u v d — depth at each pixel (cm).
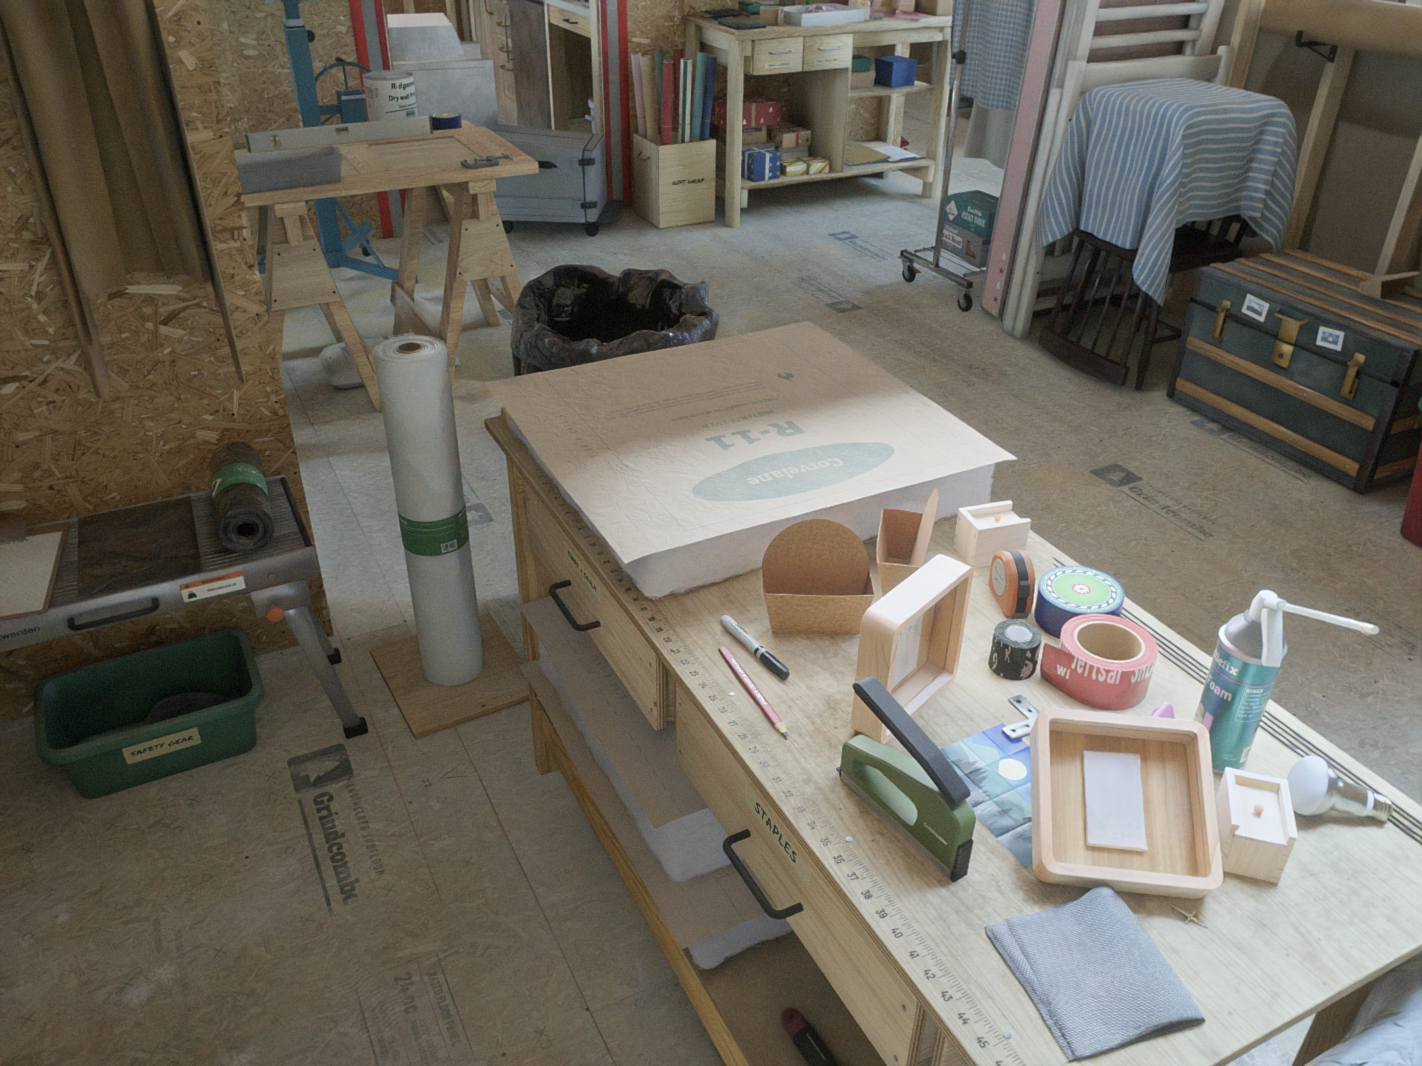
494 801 230.4
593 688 186.4
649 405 183.1
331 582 296.0
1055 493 339.3
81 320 207.1
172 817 225.9
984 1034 98.4
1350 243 410.5
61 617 201.9
